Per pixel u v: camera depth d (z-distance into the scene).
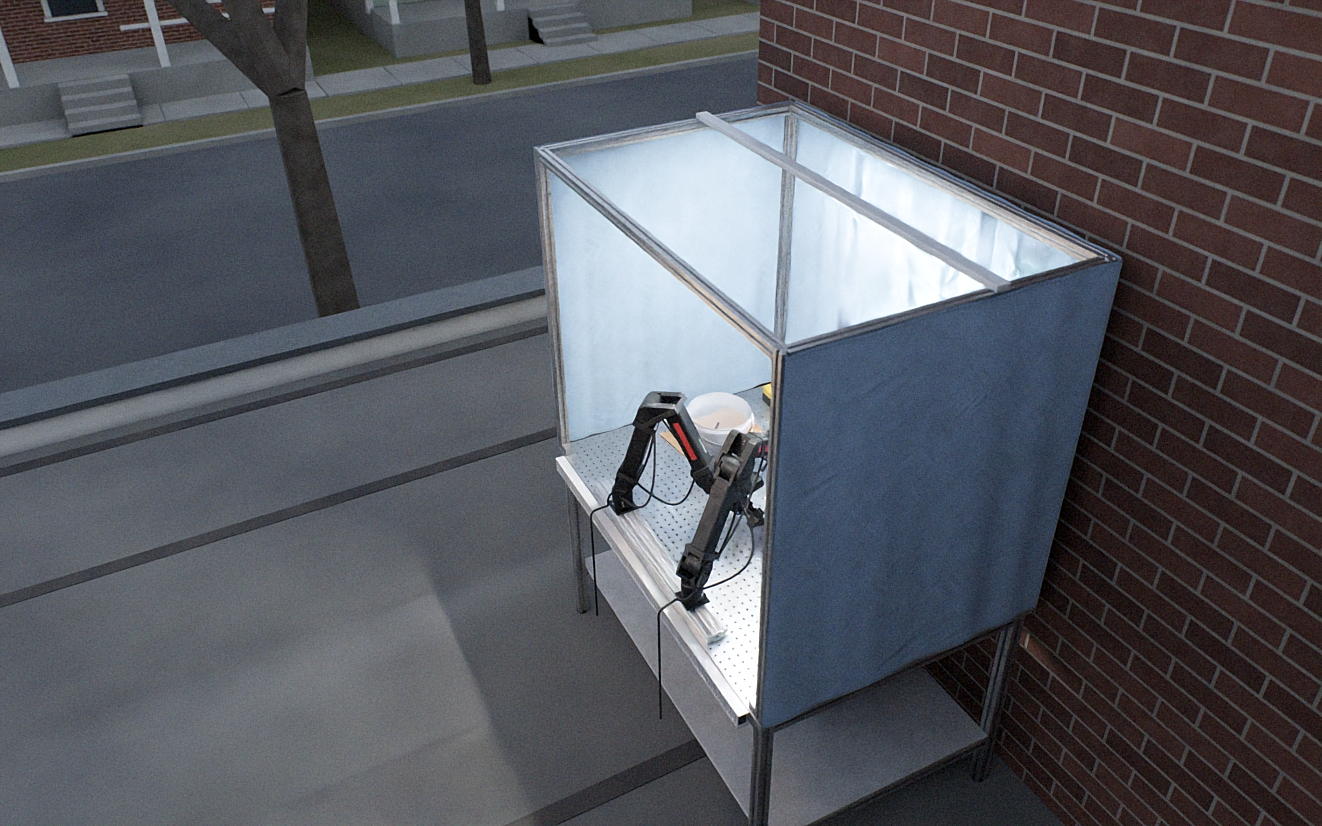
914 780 2.894
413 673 3.482
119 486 4.381
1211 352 2.126
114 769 3.180
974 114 2.544
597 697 3.383
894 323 1.955
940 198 2.648
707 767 3.149
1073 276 2.115
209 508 4.245
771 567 2.137
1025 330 2.134
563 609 3.723
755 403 3.540
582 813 3.023
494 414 4.791
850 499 2.129
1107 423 2.426
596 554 3.967
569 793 3.080
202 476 4.429
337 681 3.459
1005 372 2.163
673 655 3.242
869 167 2.873
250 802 3.074
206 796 3.094
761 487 3.156
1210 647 2.330
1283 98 1.855
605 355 3.264
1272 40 1.845
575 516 3.463
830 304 3.245
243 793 3.100
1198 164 2.039
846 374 1.947
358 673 3.487
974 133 2.561
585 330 3.188
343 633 3.642
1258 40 1.867
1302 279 1.913
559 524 4.121
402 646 3.586
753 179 3.198
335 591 3.821
